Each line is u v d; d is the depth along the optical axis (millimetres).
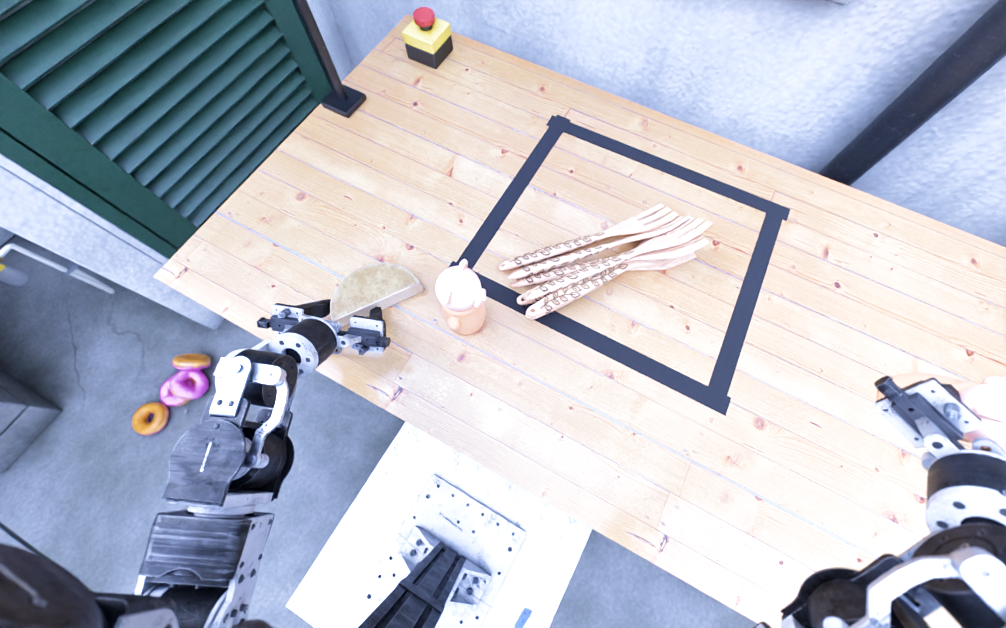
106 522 1212
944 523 276
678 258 658
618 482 541
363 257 656
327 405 1351
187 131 1083
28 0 947
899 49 723
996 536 233
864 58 757
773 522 527
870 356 613
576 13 937
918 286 658
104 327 1433
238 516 377
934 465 305
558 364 598
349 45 1383
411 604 456
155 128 1018
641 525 523
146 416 1308
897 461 558
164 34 946
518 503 827
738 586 500
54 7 771
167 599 281
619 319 626
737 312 634
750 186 725
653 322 625
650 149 751
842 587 281
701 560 510
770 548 516
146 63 927
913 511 536
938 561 221
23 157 813
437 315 622
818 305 642
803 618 297
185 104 1052
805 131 915
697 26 843
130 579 1161
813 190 724
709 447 560
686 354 608
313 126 754
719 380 594
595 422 569
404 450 859
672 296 642
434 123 763
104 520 1214
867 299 648
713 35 843
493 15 1039
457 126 761
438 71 813
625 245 675
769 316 633
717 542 517
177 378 1293
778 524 526
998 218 877
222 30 1038
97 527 1207
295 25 1202
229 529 348
